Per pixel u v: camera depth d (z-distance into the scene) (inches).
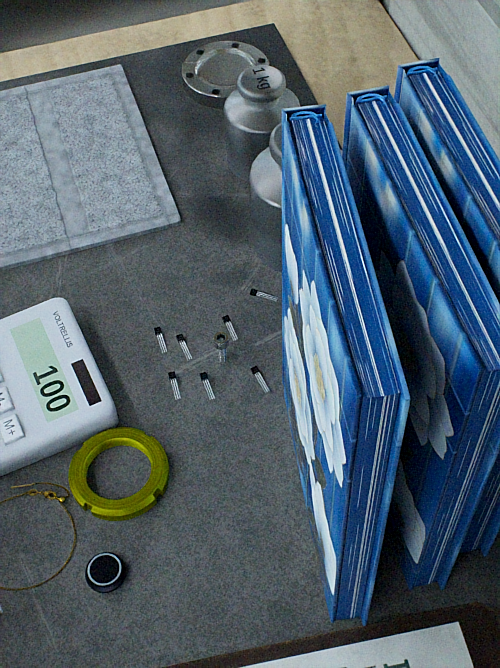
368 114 16.24
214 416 22.46
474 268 14.10
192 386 22.98
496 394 13.65
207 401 22.72
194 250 25.59
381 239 16.16
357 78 29.77
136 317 24.29
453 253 14.33
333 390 14.37
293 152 15.56
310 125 16.11
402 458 17.93
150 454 21.50
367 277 13.94
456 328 13.43
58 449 21.81
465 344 13.22
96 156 27.65
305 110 16.26
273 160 23.65
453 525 17.41
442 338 14.12
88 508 21.09
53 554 20.51
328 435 15.58
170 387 22.99
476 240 14.98
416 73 16.82
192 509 21.04
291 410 21.34
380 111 16.28
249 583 19.99
